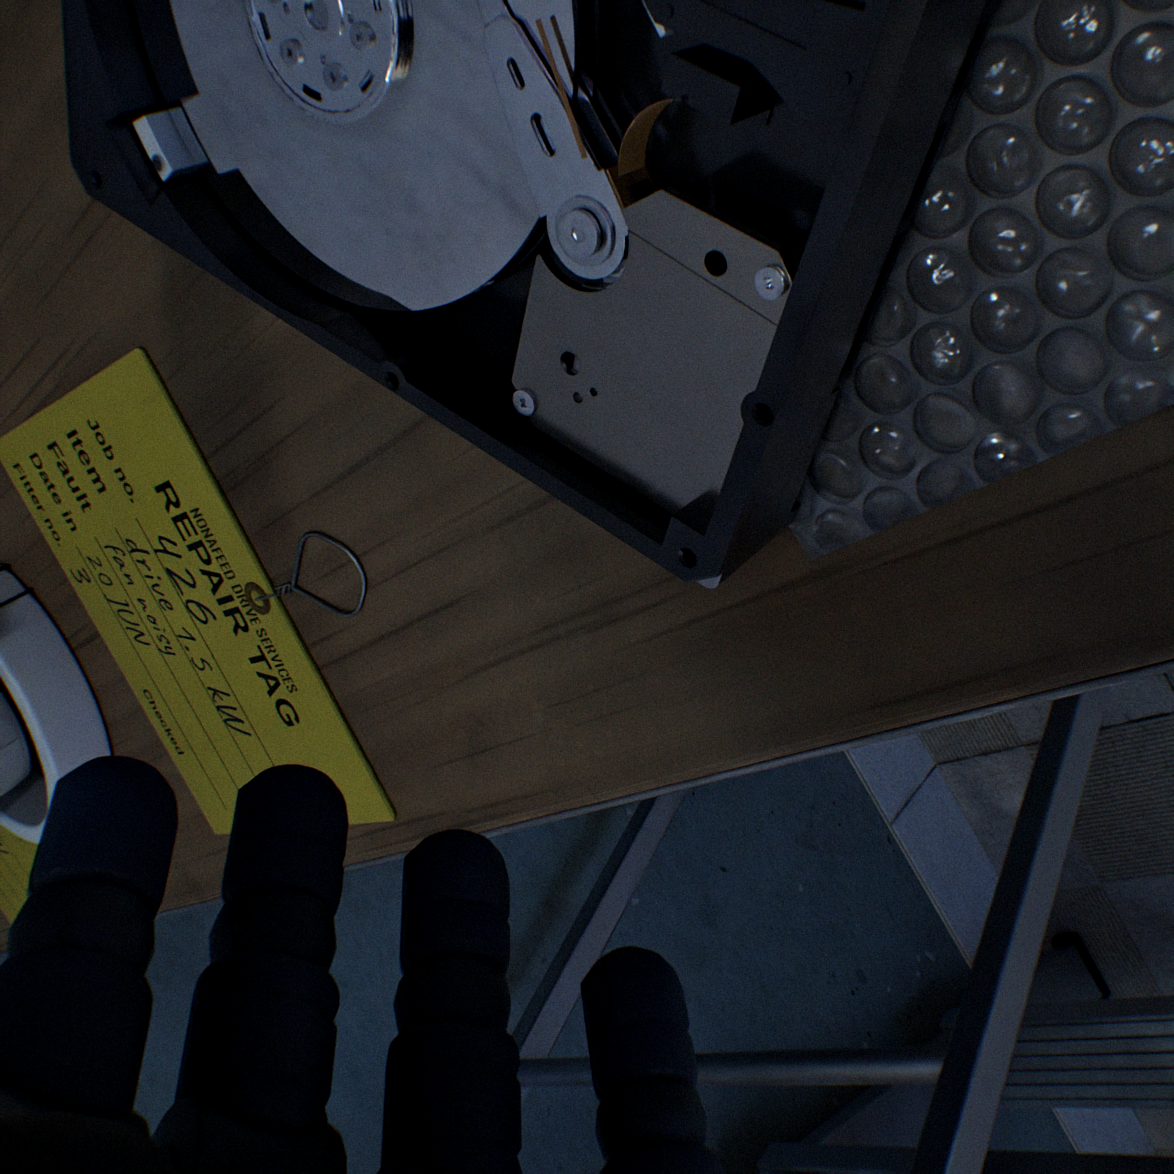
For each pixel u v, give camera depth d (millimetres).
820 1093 1045
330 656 317
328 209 221
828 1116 1043
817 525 215
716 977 1009
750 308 177
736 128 181
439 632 287
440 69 194
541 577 260
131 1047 125
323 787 159
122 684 389
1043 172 170
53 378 335
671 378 190
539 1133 870
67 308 317
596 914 860
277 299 228
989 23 161
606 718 268
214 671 350
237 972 141
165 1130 134
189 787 390
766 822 1094
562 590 258
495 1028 147
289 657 325
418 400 216
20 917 131
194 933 760
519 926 906
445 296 214
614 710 265
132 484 332
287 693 333
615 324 192
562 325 198
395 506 277
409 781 321
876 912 1151
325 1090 139
